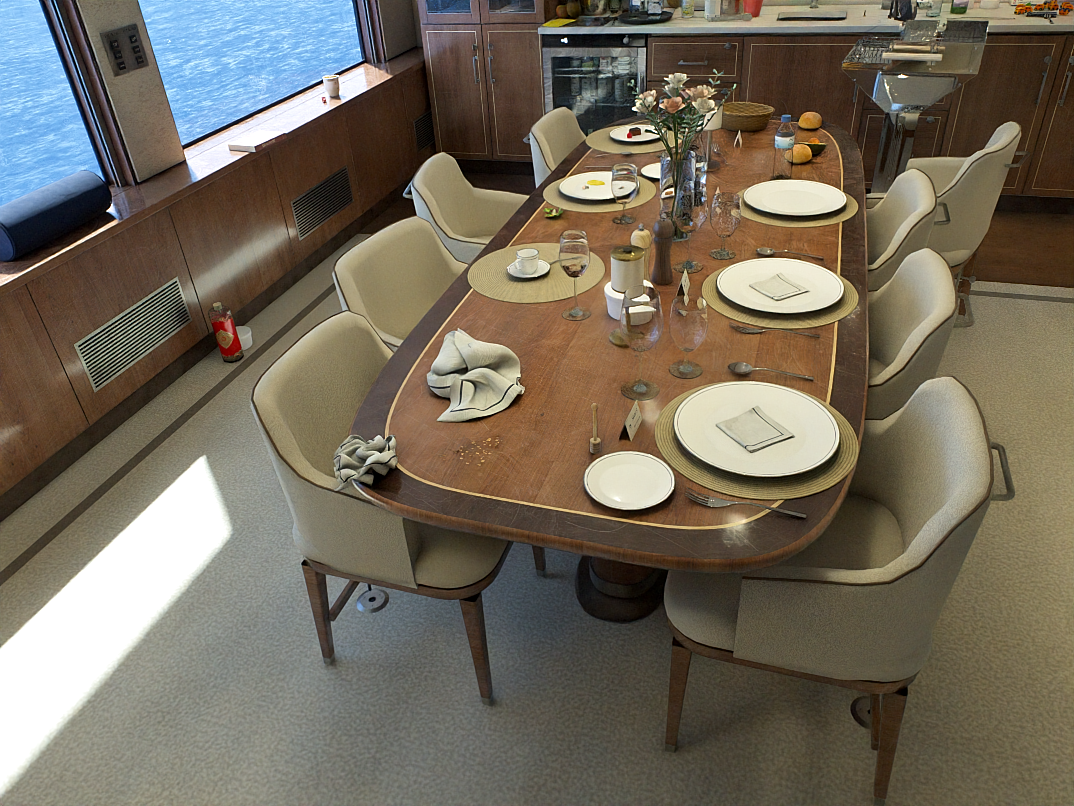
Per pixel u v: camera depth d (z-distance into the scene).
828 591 1.388
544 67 4.520
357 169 4.394
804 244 2.276
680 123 2.168
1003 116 3.952
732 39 4.142
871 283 2.336
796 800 1.726
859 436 1.543
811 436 1.531
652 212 2.542
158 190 3.166
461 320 2.026
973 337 3.226
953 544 1.290
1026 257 3.782
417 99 4.945
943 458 1.497
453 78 4.908
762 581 1.429
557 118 3.348
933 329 1.757
